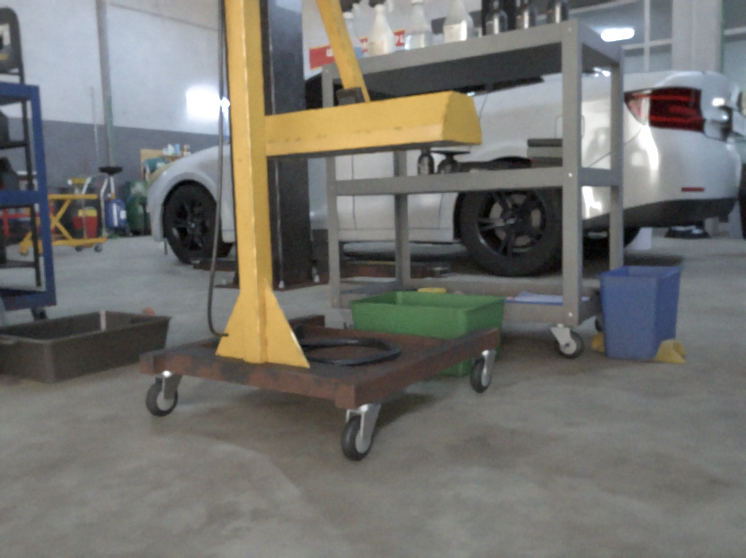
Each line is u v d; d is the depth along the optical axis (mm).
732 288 3082
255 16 1243
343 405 1117
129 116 12878
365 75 2084
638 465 1090
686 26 6831
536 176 1793
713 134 3593
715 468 1069
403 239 2542
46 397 1614
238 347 1337
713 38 6708
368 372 1190
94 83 12263
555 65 2025
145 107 13163
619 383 1573
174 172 5300
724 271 3765
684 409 1367
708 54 6747
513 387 1569
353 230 4420
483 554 831
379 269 3663
